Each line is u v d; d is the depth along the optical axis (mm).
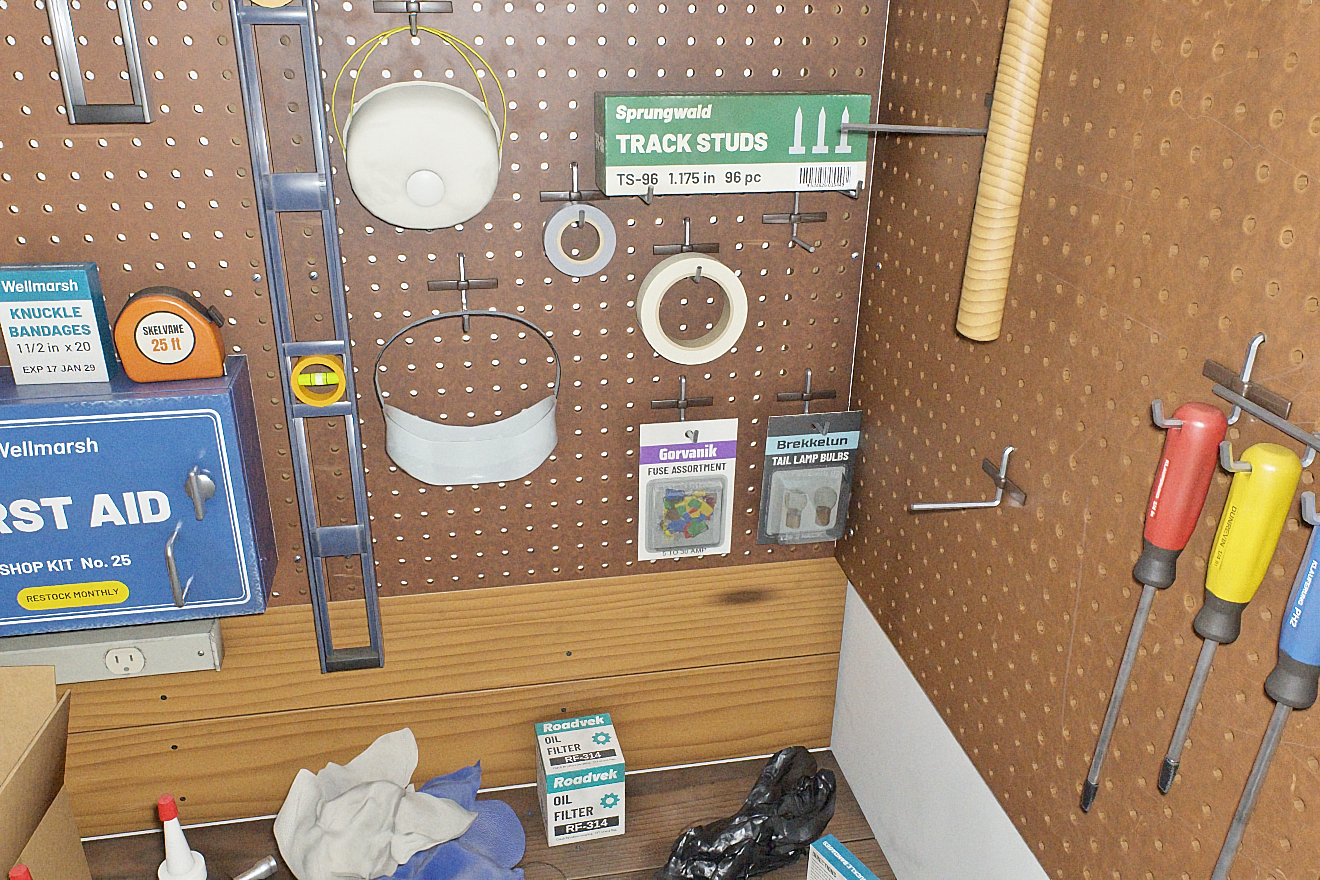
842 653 1221
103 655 1007
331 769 990
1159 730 622
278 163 881
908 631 970
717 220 972
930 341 885
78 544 885
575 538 1082
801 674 1213
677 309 1000
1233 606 513
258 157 834
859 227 1001
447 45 868
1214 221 549
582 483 1058
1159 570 563
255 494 935
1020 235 735
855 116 890
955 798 954
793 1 904
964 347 827
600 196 940
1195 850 597
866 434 1040
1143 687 634
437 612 1089
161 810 802
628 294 985
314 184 851
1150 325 605
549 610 1114
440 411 998
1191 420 529
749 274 999
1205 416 527
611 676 1166
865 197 989
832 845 1003
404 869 1007
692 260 941
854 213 994
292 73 860
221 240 897
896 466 971
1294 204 497
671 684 1184
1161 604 612
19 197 855
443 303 956
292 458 990
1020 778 786
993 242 664
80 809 1106
